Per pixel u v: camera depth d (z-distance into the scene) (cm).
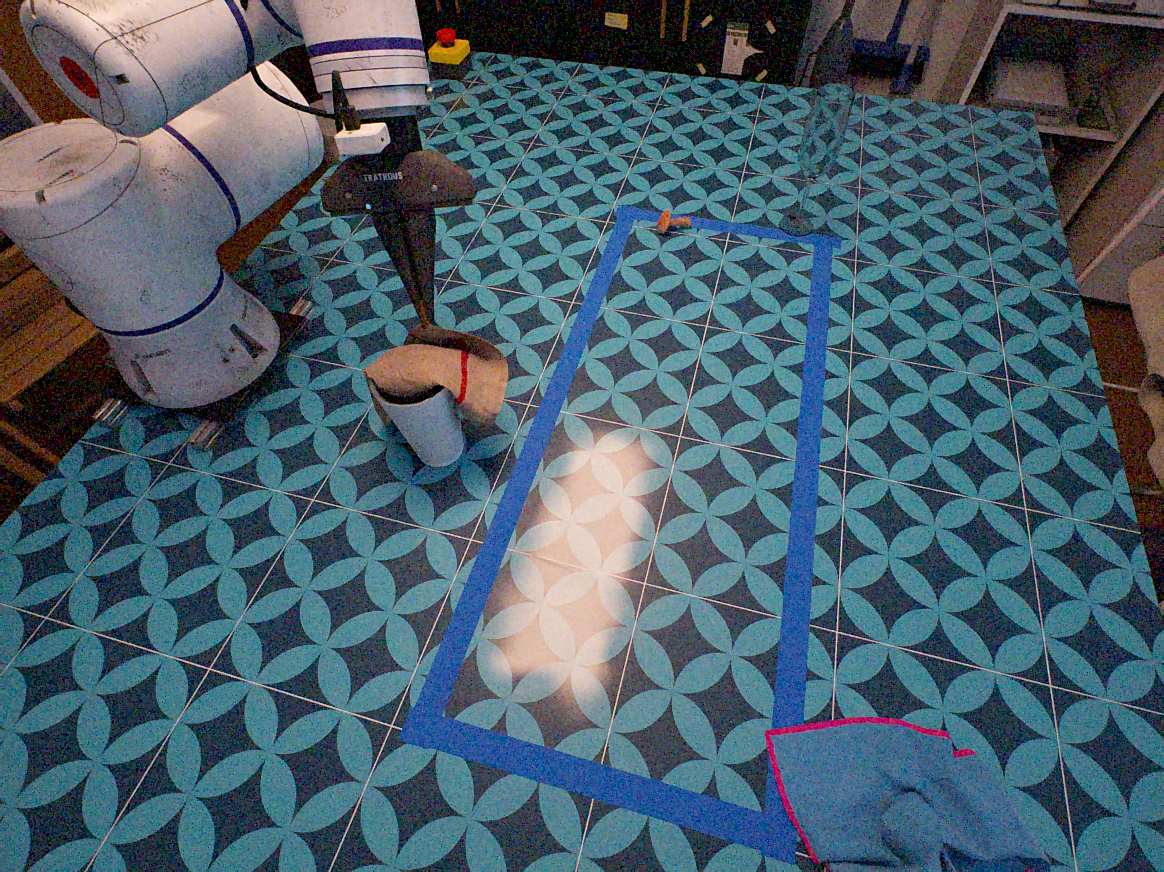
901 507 71.3
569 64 136.1
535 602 65.5
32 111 168.8
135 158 61.3
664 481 73.9
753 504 71.9
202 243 70.5
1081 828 53.1
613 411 80.1
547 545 69.3
